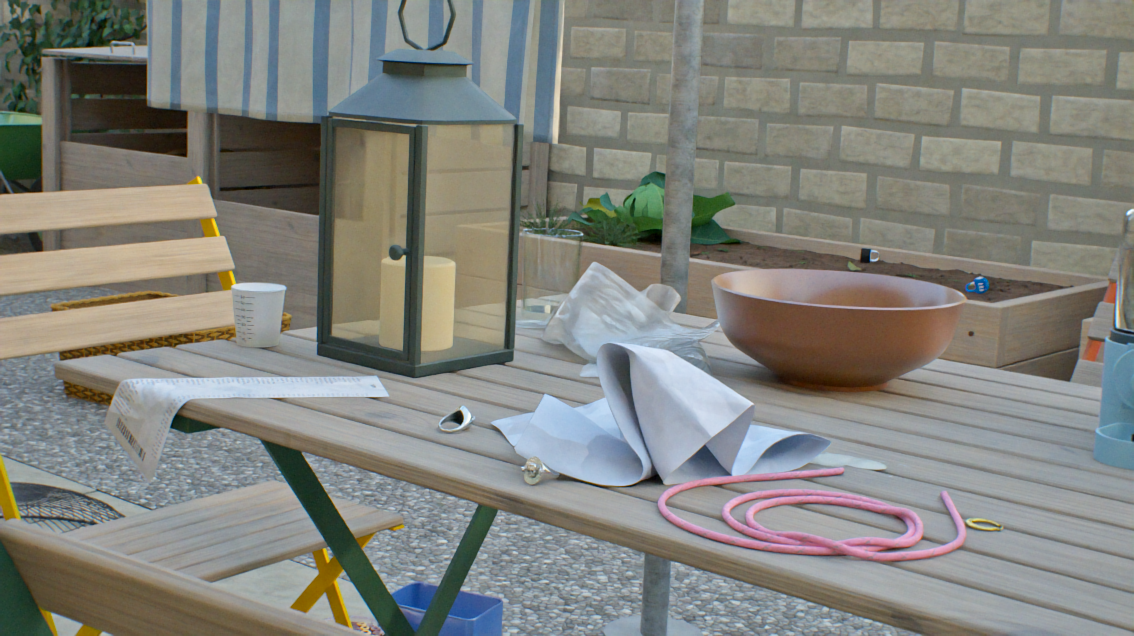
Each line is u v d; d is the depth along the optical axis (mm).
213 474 3812
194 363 1463
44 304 5932
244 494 2061
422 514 3574
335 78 3069
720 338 1710
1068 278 4578
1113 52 4514
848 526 1056
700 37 2726
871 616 927
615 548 3399
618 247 4689
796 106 5188
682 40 2718
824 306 1399
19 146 6892
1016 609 912
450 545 3367
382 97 1453
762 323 1434
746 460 1182
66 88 6427
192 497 3621
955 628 893
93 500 3230
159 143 6831
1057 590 948
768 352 1445
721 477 1142
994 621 891
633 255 4606
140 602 657
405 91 1443
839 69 5075
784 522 1058
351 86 2989
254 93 3183
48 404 4419
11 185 8179
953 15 4810
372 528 1959
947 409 1419
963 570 977
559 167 5846
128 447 1377
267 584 3084
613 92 5652
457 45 2863
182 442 4087
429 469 1150
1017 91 4706
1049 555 1014
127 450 1379
